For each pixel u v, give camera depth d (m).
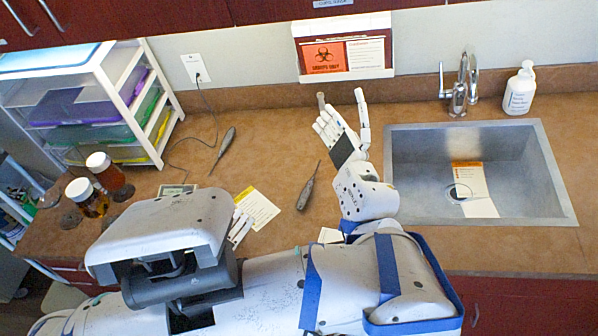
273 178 1.208
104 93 1.123
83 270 1.227
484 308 1.136
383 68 1.109
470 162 1.301
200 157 1.328
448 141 1.248
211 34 1.233
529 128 1.166
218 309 0.428
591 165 1.031
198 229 0.352
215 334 0.425
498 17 1.073
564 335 1.211
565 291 0.999
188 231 0.351
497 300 1.086
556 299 1.038
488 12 1.066
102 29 0.871
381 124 1.268
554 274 0.883
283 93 1.355
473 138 1.225
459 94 1.163
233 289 0.432
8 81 1.505
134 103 1.193
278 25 1.179
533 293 1.029
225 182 1.235
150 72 1.319
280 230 1.084
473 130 1.200
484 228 0.976
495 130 1.189
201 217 0.370
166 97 1.364
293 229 1.078
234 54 1.278
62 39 0.907
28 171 1.968
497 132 1.194
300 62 1.177
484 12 1.068
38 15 0.864
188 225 0.355
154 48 1.301
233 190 1.207
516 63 1.170
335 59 1.108
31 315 2.107
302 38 1.198
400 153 1.318
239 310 0.426
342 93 1.322
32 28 0.893
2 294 2.030
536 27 1.080
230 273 0.403
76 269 1.320
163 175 1.306
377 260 0.463
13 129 1.726
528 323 1.176
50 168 1.922
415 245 0.517
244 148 1.315
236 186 1.215
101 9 0.833
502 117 1.192
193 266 0.406
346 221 0.826
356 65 1.113
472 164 1.294
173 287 0.400
